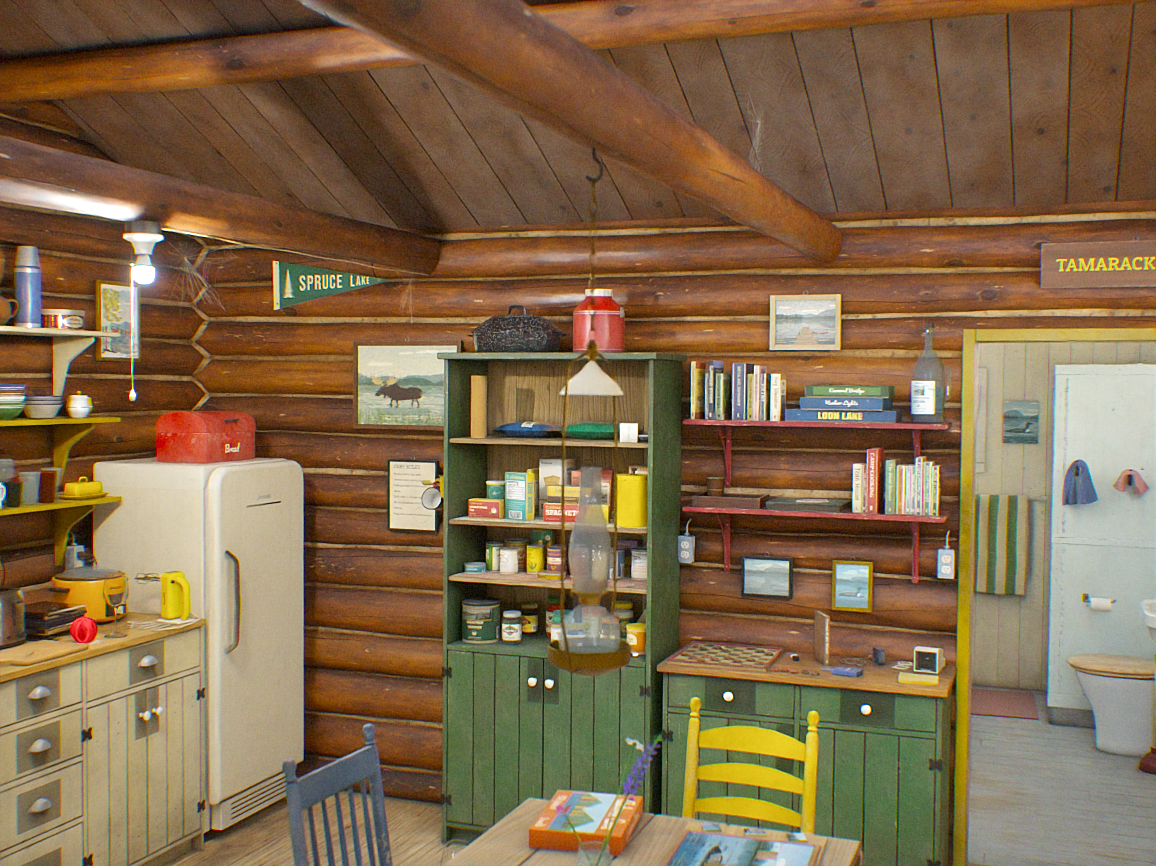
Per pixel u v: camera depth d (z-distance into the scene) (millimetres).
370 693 5651
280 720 5393
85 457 5276
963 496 4727
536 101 2115
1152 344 7450
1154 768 6074
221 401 5892
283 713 5413
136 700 4613
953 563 4701
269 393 5836
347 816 5397
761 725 4617
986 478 7801
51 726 4223
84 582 4780
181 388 5786
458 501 5126
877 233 4822
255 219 4211
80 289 5205
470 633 5082
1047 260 4584
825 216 4895
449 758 5071
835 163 4576
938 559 4720
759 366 4788
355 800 5604
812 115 4342
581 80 2214
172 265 5765
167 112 4949
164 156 5264
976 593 7845
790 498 4910
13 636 4408
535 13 2066
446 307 5464
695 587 5107
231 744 5074
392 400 5542
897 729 4449
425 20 1711
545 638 5192
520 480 5024
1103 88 3983
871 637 4889
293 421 5747
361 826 5278
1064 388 6867
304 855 3091
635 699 4788
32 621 4541
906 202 4735
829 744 4533
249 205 4190
